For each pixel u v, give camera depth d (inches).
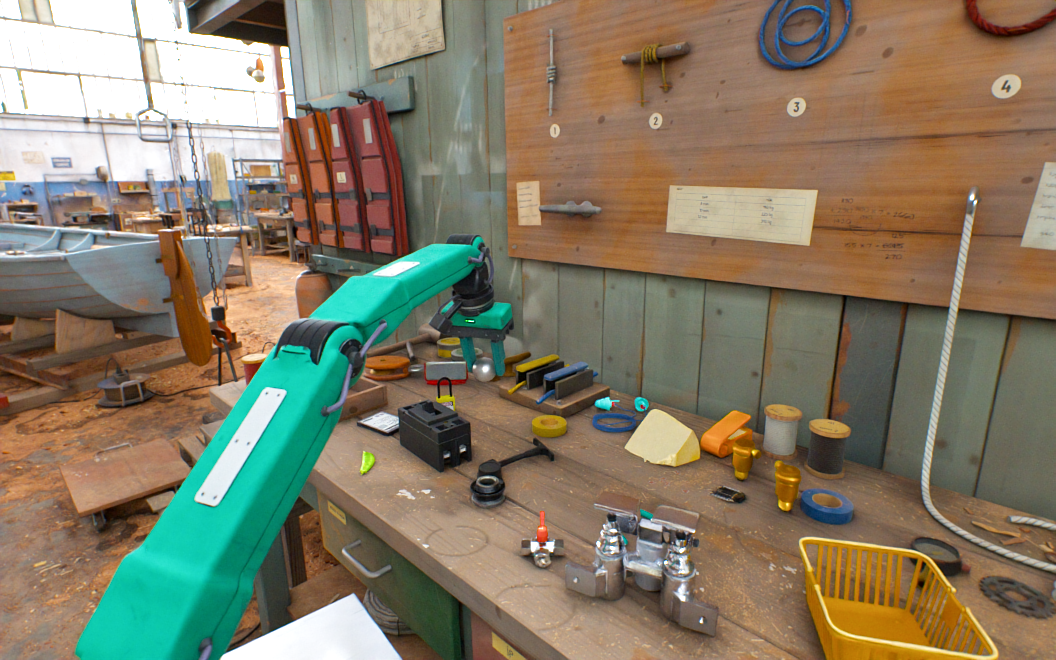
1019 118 31.70
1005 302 33.63
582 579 27.27
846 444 42.30
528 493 37.03
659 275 50.95
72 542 87.98
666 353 51.99
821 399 43.00
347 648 30.26
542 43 54.34
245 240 301.83
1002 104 32.08
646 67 47.15
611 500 27.21
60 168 422.78
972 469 37.03
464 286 34.96
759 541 31.77
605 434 45.45
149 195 465.38
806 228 40.68
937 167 34.70
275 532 19.93
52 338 172.50
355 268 88.24
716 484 37.75
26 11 404.62
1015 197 32.44
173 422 132.32
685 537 25.64
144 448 108.17
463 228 69.23
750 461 37.20
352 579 67.24
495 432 46.15
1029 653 24.10
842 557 30.31
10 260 138.18
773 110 40.76
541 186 57.89
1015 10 30.99
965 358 36.17
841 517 33.05
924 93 34.47
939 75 33.81
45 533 90.39
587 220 54.54
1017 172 32.18
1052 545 31.04
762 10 40.02
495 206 64.42
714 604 27.12
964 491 37.58
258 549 19.27
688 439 40.13
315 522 91.56
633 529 28.01
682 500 35.93
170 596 17.08
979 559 29.99
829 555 26.71
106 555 84.74
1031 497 35.16
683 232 47.59
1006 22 31.33
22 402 140.11
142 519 93.80
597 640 25.09
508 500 36.23
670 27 45.03
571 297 58.95
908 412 39.02
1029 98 31.26
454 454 40.46
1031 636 24.94
